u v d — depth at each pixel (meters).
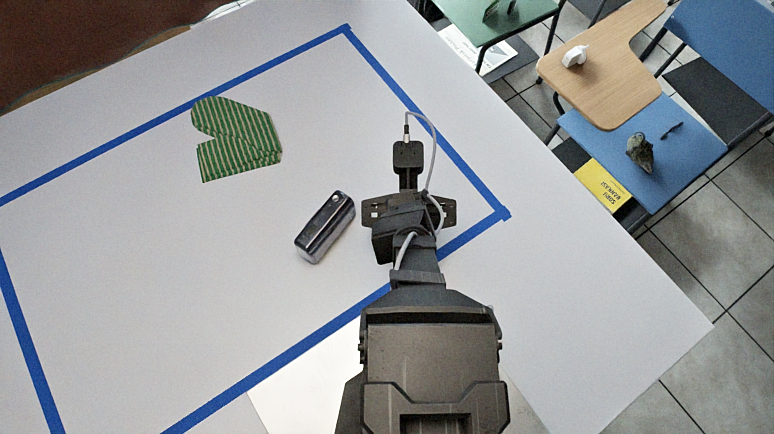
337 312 0.773
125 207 0.842
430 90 0.973
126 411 0.700
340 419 0.680
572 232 0.846
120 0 0.903
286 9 1.060
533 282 0.804
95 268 0.793
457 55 1.016
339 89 0.968
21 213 0.831
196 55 0.997
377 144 0.913
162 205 0.846
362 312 0.341
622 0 2.066
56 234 0.816
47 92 1.094
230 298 0.778
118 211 0.838
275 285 0.790
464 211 0.858
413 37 1.034
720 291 1.688
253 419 0.701
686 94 1.849
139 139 0.904
